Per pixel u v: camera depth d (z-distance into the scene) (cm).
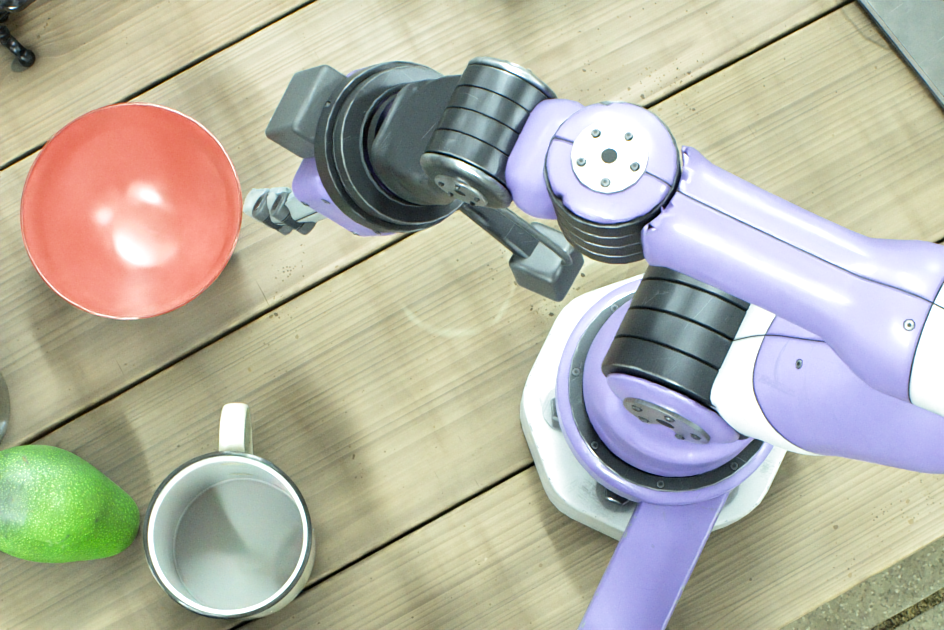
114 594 106.5
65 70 107.9
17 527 99.2
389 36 108.0
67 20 108.1
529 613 106.4
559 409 97.1
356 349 107.2
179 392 107.0
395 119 73.4
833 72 108.0
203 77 107.9
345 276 107.4
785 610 106.4
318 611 106.4
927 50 106.8
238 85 107.9
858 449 76.0
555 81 107.9
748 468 96.7
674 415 83.8
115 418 107.0
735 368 80.6
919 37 106.8
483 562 106.5
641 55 108.0
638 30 108.0
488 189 68.5
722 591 106.4
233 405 100.7
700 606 106.4
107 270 105.0
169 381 107.1
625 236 67.4
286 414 107.0
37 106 107.8
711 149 107.7
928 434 72.2
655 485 96.5
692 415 83.4
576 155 66.2
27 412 106.9
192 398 107.0
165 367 107.7
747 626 106.3
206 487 106.0
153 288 104.3
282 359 107.1
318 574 106.5
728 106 107.9
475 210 79.0
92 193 104.8
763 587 106.4
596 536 106.6
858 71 108.0
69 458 101.1
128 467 106.8
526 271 81.2
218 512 106.3
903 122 107.8
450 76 72.5
